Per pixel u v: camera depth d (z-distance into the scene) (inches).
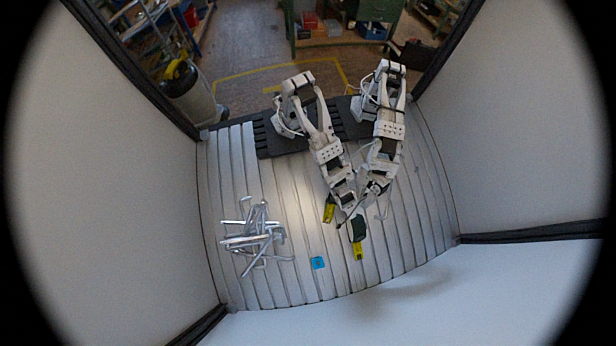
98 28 3.77
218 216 19.98
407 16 91.53
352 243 19.27
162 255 10.98
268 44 73.99
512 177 10.20
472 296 6.96
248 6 90.40
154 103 13.29
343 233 19.63
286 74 67.39
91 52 4.33
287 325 12.52
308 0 60.06
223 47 74.71
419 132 23.62
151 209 11.49
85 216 4.49
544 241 4.92
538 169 6.73
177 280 11.49
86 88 4.74
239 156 22.27
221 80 67.11
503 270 6.83
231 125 23.74
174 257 12.51
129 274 6.52
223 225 19.68
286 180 21.42
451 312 6.84
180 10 44.28
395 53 65.90
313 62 69.67
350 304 14.69
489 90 11.27
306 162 22.10
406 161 22.24
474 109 14.29
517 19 4.27
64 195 3.20
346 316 12.43
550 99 4.31
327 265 18.93
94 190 5.67
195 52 75.04
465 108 15.69
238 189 21.03
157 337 5.53
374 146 12.50
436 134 22.45
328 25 61.93
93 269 3.78
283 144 20.79
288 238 19.88
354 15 53.49
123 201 8.34
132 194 9.51
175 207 15.28
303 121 12.26
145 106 12.12
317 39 65.24
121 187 8.40
